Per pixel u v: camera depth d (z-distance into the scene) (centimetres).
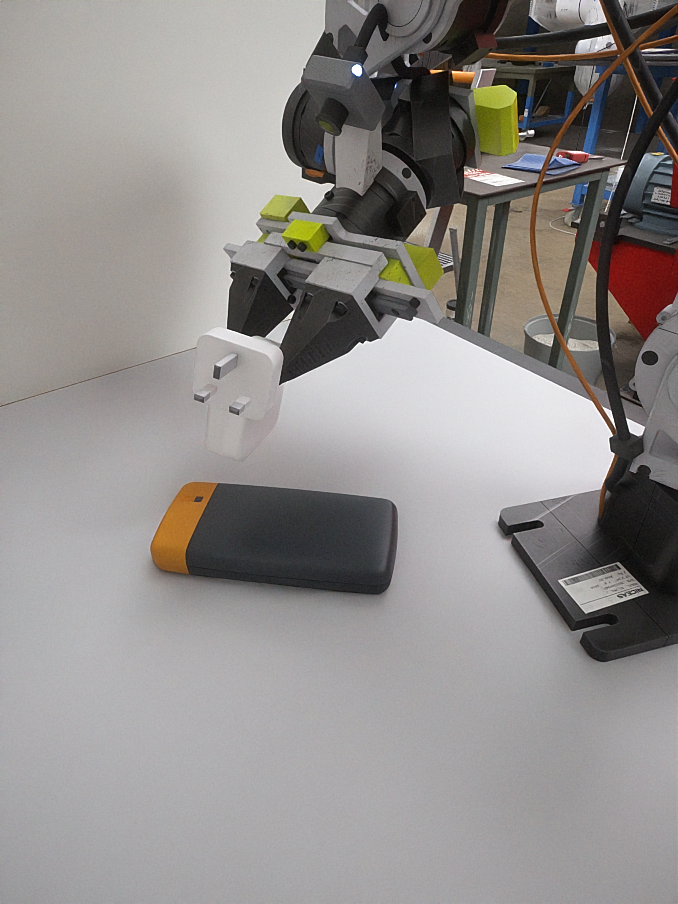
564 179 129.0
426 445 52.1
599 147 532.2
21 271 53.8
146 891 25.8
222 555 38.5
